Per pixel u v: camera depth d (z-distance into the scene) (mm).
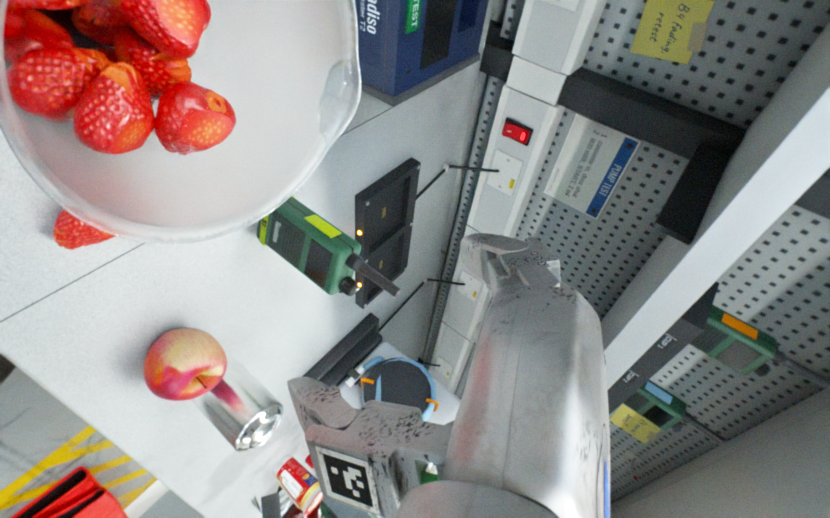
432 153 740
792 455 660
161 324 441
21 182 279
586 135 707
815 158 305
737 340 530
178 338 429
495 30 729
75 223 295
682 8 541
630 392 632
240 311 536
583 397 113
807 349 668
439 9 408
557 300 141
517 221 865
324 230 432
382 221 703
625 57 612
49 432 1504
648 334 481
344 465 139
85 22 242
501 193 827
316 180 523
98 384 416
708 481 838
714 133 557
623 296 772
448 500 92
